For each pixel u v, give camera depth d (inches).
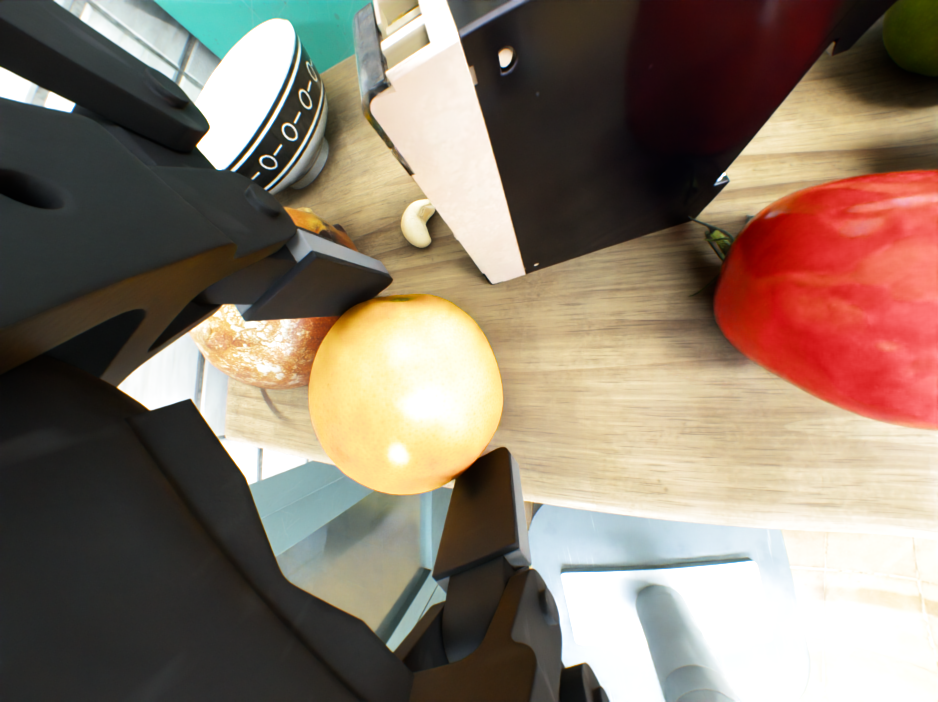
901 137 2.61
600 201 2.67
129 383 5.54
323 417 2.26
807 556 20.24
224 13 5.67
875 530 2.39
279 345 4.07
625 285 3.77
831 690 17.93
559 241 3.40
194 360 6.87
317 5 5.78
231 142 6.52
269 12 5.80
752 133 1.98
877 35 2.77
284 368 4.32
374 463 2.16
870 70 2.77
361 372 2.12
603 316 3.84
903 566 17.39
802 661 12.28
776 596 13.38
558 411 3.91
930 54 2.23
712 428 3.18
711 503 3.08
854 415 2.61
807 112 3.05
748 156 3.32
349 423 2.11
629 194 2.63
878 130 2.71
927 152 2.50
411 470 2.24
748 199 3.28
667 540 16.10
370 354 2.16
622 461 3.52
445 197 2.17
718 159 2.28
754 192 3.26
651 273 3.66
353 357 2.18
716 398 3.21
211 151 6.16
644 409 3.50
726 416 3.14
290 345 4.12
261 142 4.57
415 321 2.38
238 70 5.77
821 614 19.05
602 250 3.94
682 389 3.36
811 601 19.52
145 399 5.81
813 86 3.03
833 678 18.00
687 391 3.34
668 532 16.14
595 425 3.70
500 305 4.44
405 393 2.10
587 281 3.97
